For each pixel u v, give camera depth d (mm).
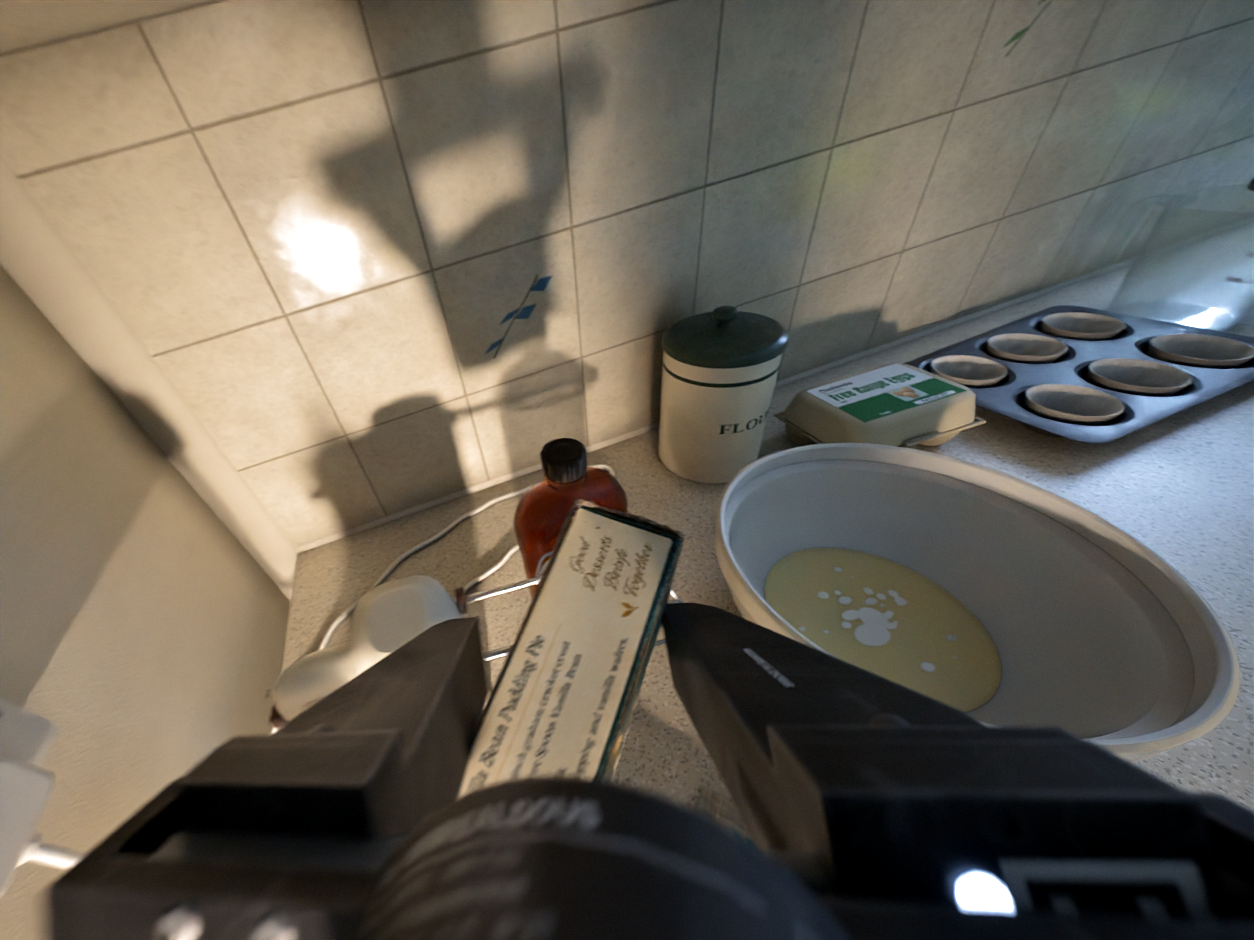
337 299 412
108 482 376
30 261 347
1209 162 592
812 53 395
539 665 117
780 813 62
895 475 355
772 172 448
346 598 494
